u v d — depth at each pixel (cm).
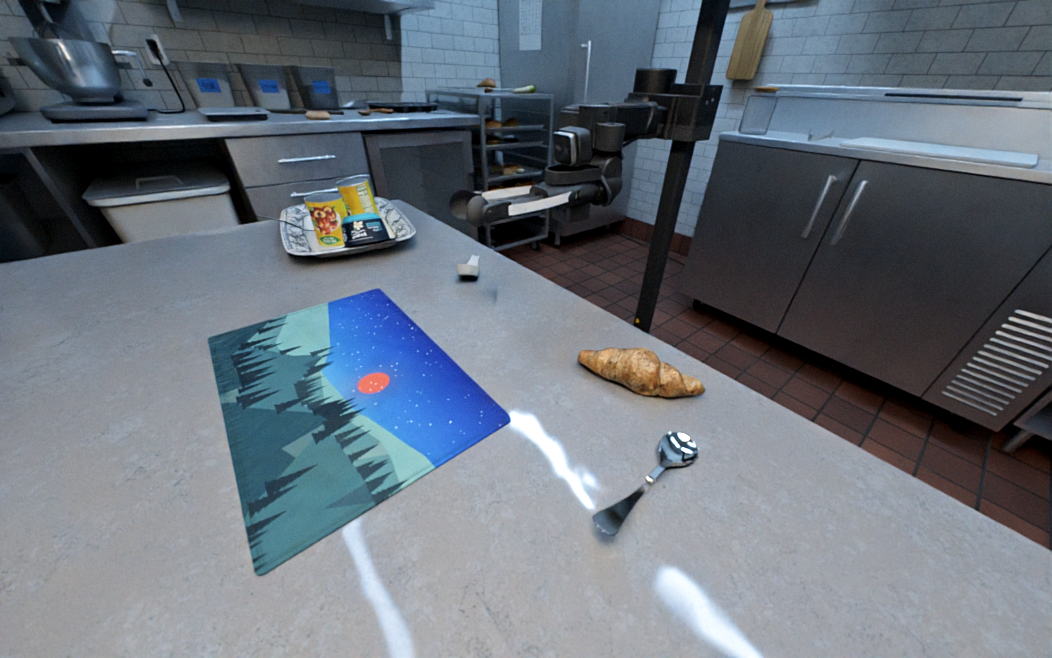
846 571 30.8
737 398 47.5
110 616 26.9
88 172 148.1
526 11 216.4
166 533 31.8
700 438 42.0
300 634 26.4
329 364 50.4
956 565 31.4
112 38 147.9
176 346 53.1
